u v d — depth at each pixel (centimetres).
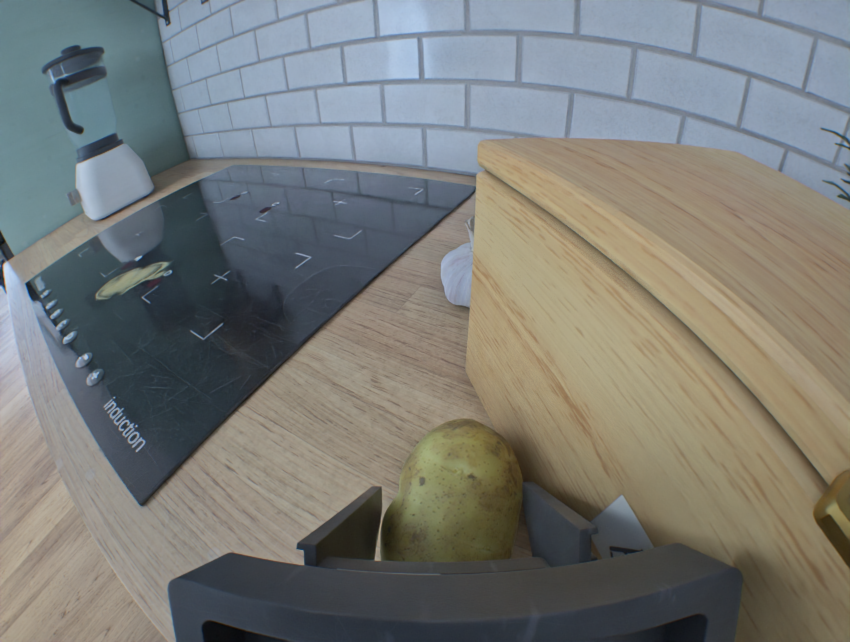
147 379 22.9
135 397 21.4
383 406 21.5
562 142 13.5
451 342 25.6
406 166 59.2
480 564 6.7
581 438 11.0
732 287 5.3
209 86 67.3
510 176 12.0
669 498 7.0
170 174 77.5
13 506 79.0
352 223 40.9
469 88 45.1
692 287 5.9
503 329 15.9
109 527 14.0
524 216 11.8
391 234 38.1
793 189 11.7
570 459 11.9
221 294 31.1
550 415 13.0
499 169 12.6
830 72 18.2
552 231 10.4
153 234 44.8
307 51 51.9
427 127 52.3
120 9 50.0
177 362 24.3
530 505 12.0
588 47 33.8
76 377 22.8
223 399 21.5
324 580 5.2
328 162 65.1
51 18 37.4
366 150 60.2
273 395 22.3
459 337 25.9
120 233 47.5
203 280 33.3
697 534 6.0
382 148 58.4
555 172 10.1
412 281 31.7
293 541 14.9
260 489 17.1
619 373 8.6
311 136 63.8
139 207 58.5
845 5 13.3
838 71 17.6
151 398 21.4
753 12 20.0
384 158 59.6
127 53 58.2
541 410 13.6
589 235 8.8
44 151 50.7
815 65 19.0
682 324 6.6
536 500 11.2
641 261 7.1
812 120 22.7
